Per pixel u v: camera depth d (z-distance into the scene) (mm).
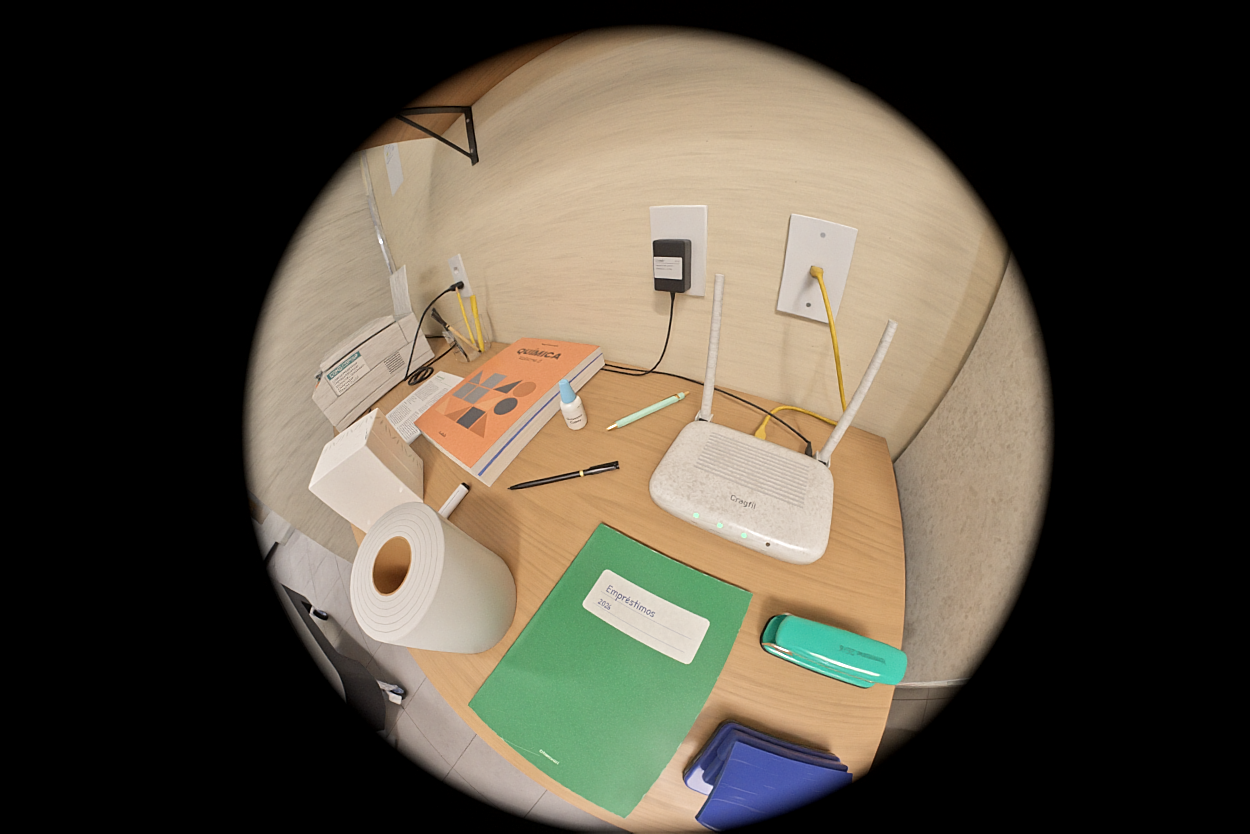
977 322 126
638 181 226
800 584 174
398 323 437
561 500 251
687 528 224
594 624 160
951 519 144
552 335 488
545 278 393
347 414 366
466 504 246
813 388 314
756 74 83
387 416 388
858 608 147
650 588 180
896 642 113
